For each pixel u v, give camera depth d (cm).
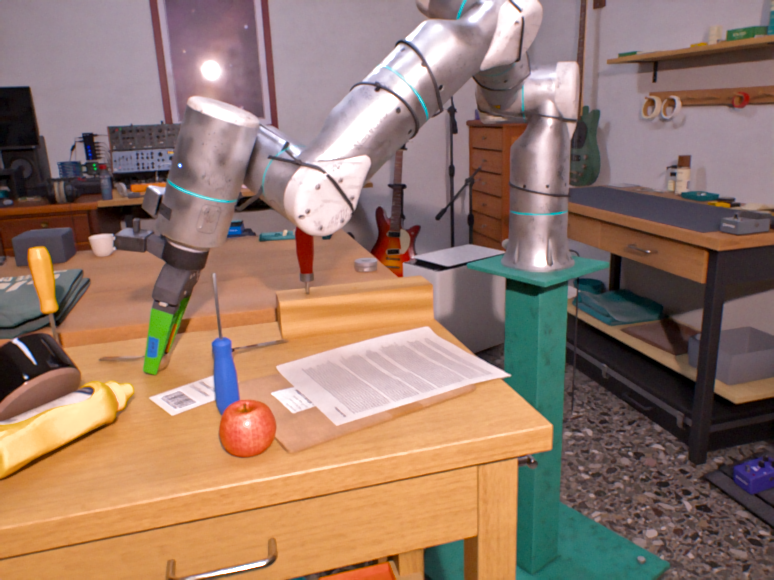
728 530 166.9
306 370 92.2
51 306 96.1
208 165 80.9
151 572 67.3
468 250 297.1
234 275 142.4
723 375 205.5
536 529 148.9
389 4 397.9
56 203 306.4
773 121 216.9
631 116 289.8
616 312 274.1
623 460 201.3
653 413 223.2
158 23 362.7
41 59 353.0
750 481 175.0
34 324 109.5
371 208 427.9
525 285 135.3
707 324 185.4
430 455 70.8
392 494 73.3
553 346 139.2
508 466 78.0
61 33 352.6
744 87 225.0
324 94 400.6
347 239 177.7
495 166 397.0
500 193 394.2
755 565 154.0
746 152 229.3
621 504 179.3
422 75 82.6
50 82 357.0
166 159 359.5
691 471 193.9
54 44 353.0
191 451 71.8
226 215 85.7
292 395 83.9
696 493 183.0
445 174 436.6
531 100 123.8
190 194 82.1
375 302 108.5
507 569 82.1
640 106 283.0
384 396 82.4
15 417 69.4
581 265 134.2
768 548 159.7
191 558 68.2
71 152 367.2
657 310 269.2
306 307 105.3
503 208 391.5
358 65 401.9
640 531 167.8
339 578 126.4
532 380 139.1
